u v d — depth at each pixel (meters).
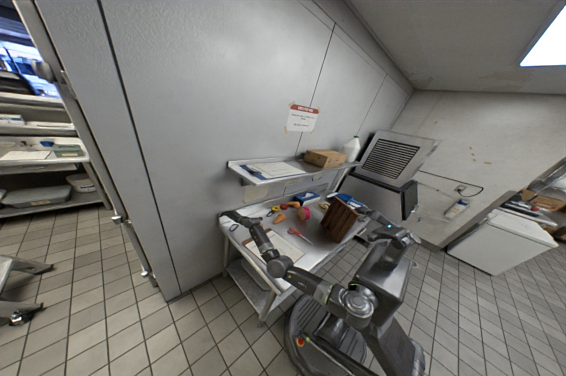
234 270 1.370
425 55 1.151
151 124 0.580
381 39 1.048
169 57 0.514
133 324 1.095
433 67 1.319
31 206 1.644
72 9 0.373
